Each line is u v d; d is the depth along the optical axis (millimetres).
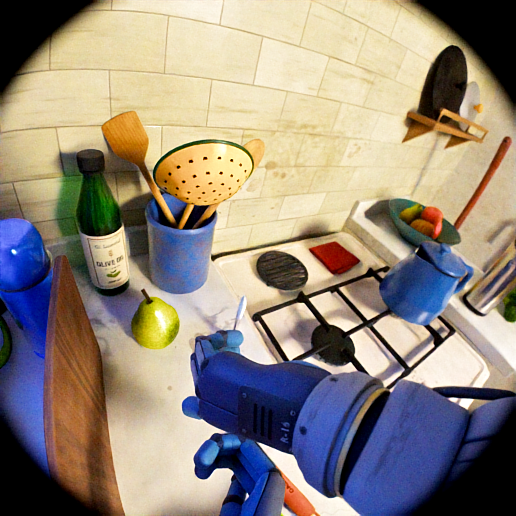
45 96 291
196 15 316
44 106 298
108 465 238
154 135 401
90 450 190
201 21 324
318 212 761
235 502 187
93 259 372
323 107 523
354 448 105
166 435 304
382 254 777
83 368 234
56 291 195
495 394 105
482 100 812
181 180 234
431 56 561
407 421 103
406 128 704
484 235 997
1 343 321
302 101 491
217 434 204
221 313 459
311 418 121
